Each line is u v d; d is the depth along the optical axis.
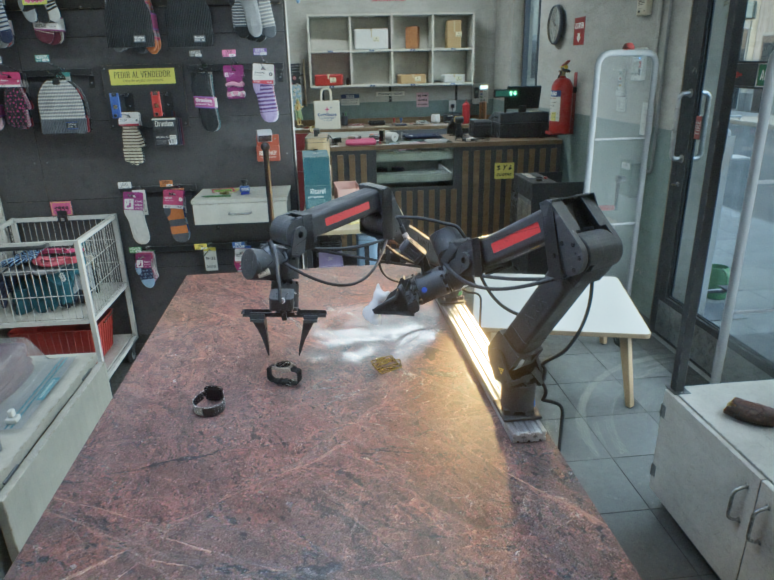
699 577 1.800
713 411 1.798
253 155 3.024
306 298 1.724
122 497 0.928
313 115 6.334
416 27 5.986
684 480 1.850
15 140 2.893
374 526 0.859
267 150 1.795
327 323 1.551
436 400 1.181
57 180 2.976
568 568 0.777
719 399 1.861
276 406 1.173
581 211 0.925
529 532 0.840
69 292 2.707
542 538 0.828
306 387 1.241
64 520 0.881
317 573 0.780
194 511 0.895
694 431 1.785
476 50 6.261
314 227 1.233
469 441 1.049
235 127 2.970
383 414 1.138
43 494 1.267
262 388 1.241
